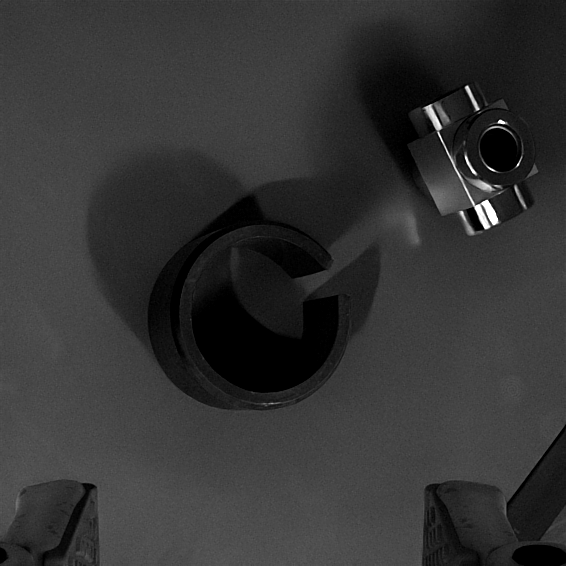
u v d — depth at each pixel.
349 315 0.437
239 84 0.466
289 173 0.469
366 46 0.479
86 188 0.450
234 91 0.465
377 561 0.469
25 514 0.250
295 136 0.470
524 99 0.494
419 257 0.480
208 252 0.426
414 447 0.475
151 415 0.451
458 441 0.479
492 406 0.484
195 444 0.455
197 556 0.453
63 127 0.449
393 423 0.473
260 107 0.468
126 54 0.456
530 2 0.498
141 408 0.451
